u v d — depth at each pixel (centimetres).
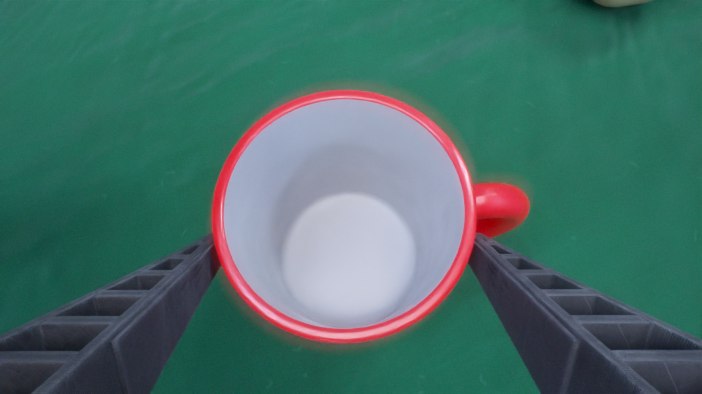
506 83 23.4
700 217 20.3
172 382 18.2
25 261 20.4
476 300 19.1
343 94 12.3
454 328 18.7
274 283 15.8
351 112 13.0
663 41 24.1
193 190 21.5
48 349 7.1
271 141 12.9
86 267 20.2
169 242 20.6
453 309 19.0
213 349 18.7
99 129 23.0
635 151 21.6
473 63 23.9
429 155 12.8
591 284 19.2
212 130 22.8
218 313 19.2
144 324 7.4
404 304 15.7
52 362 5.8
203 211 21.1
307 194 19.1
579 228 20.2
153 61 24.6
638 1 22.5
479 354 18.3
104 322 7.0
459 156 11.4
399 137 13.5
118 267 20.2
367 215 20.3
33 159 22.5
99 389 6.2
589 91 23.0
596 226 20.2
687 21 24.6
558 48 24.2
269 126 12.1
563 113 22.6
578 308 8.1
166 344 8.3
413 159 14.1
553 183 21.1
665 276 19.3
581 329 6.7
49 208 21.4
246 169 12.5
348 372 18.2
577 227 20.2
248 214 13.7
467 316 18.9
